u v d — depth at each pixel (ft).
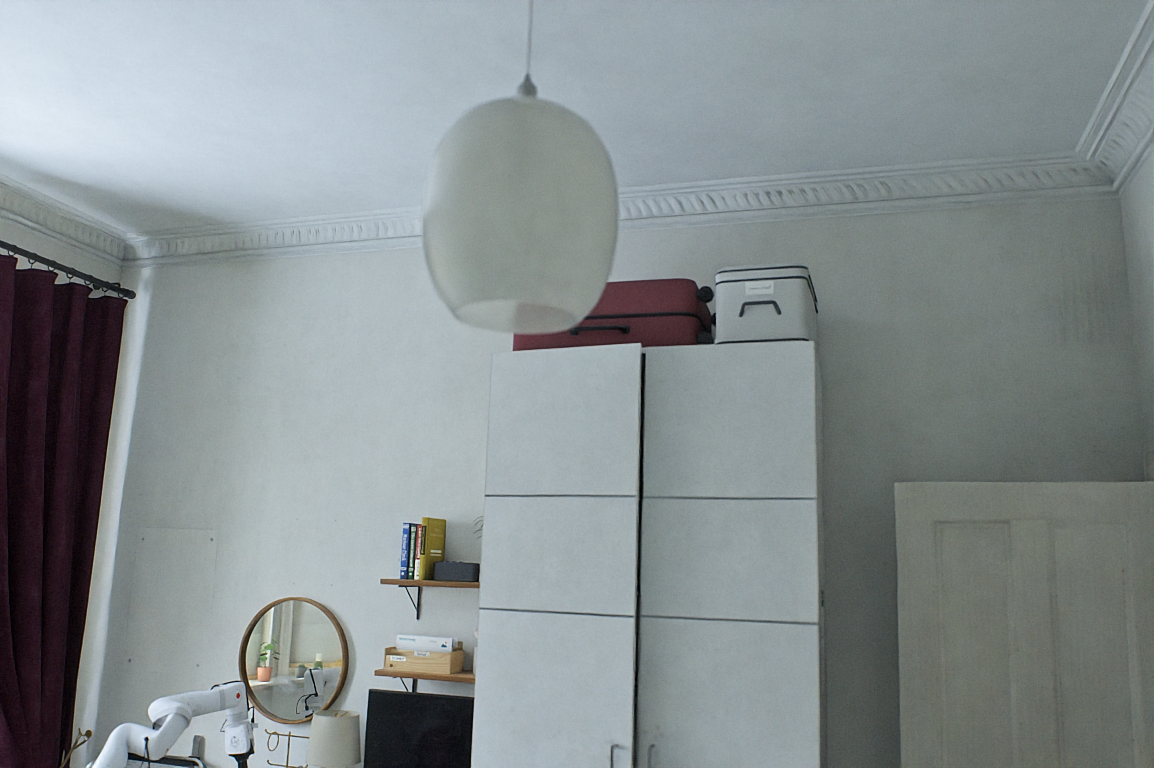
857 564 10.090
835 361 10.582
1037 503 9.007
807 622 8.279
